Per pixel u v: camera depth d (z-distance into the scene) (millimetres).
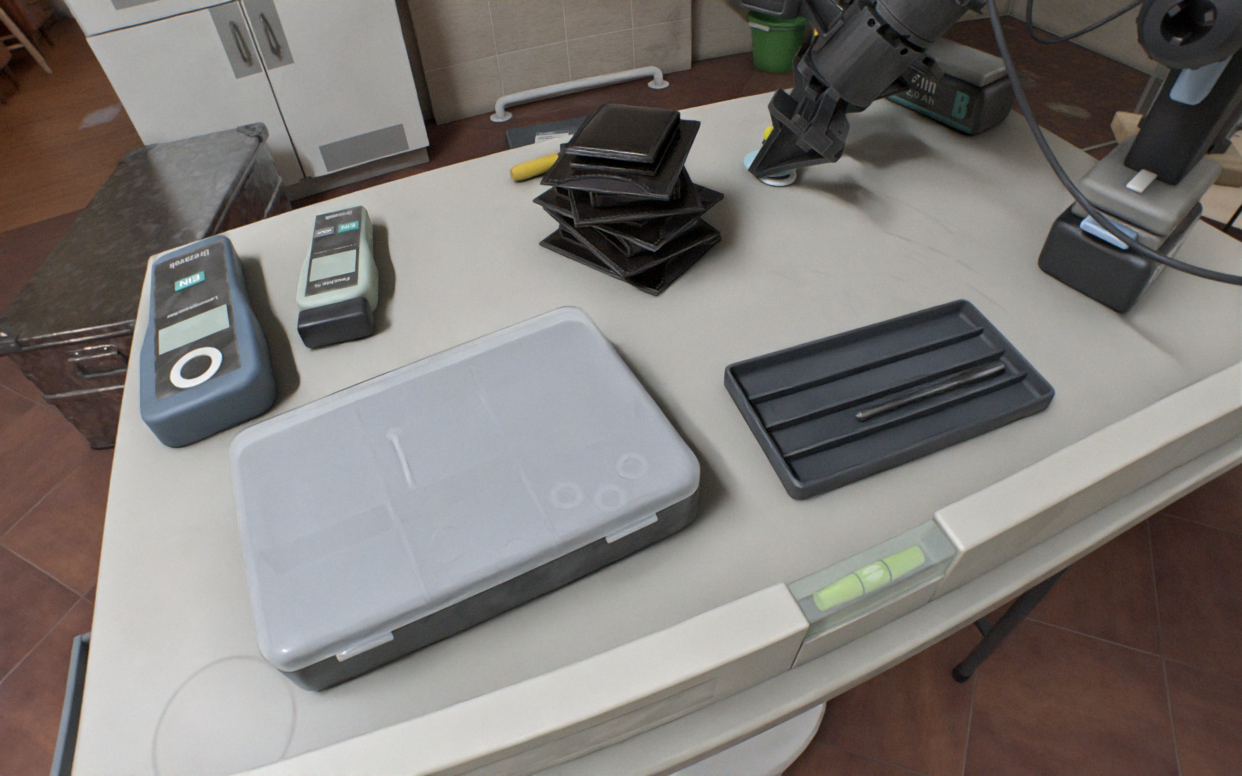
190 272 448
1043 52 2671
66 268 1306
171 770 254
